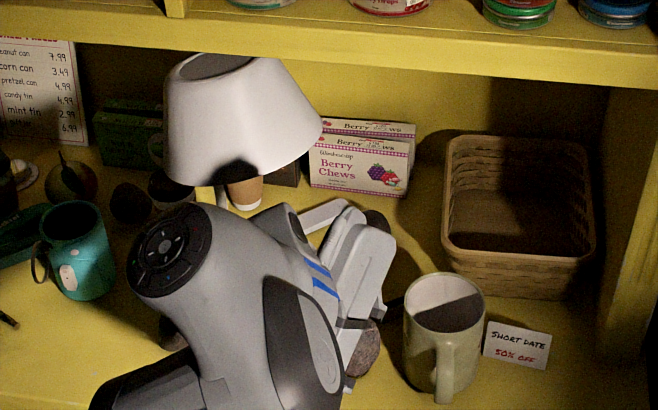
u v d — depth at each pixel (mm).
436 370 1053
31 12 958
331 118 1400
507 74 905
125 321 1240
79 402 1148
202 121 1012
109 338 1220
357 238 775
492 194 1396
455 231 1341
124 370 1182
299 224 765
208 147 1018
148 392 605
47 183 1359
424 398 1139
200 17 931
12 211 1378
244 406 574
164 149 1077
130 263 608
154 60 1420
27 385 1169
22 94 1479
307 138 1053
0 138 1533
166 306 587
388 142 1355
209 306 582
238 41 936
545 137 1386
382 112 1409
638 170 1004
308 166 1461
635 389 1140
